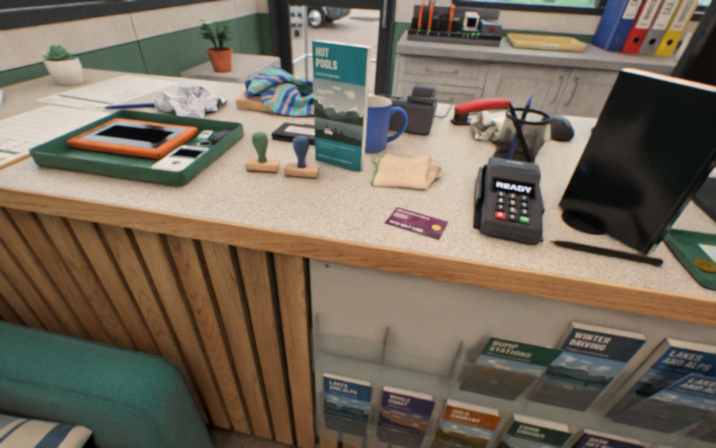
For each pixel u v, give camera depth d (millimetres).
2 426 664
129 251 664
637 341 514
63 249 703
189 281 680
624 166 486
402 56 1914
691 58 484
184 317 758
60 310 851
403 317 608
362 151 645
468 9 2066
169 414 690
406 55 1907
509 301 537
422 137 814
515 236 501
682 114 418
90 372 667
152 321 794
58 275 763
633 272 466
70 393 649
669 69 1676
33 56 1094
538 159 740
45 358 686
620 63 1701
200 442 833
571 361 566
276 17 2491
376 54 2501
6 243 732
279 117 886
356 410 794
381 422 799
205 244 610
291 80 910
